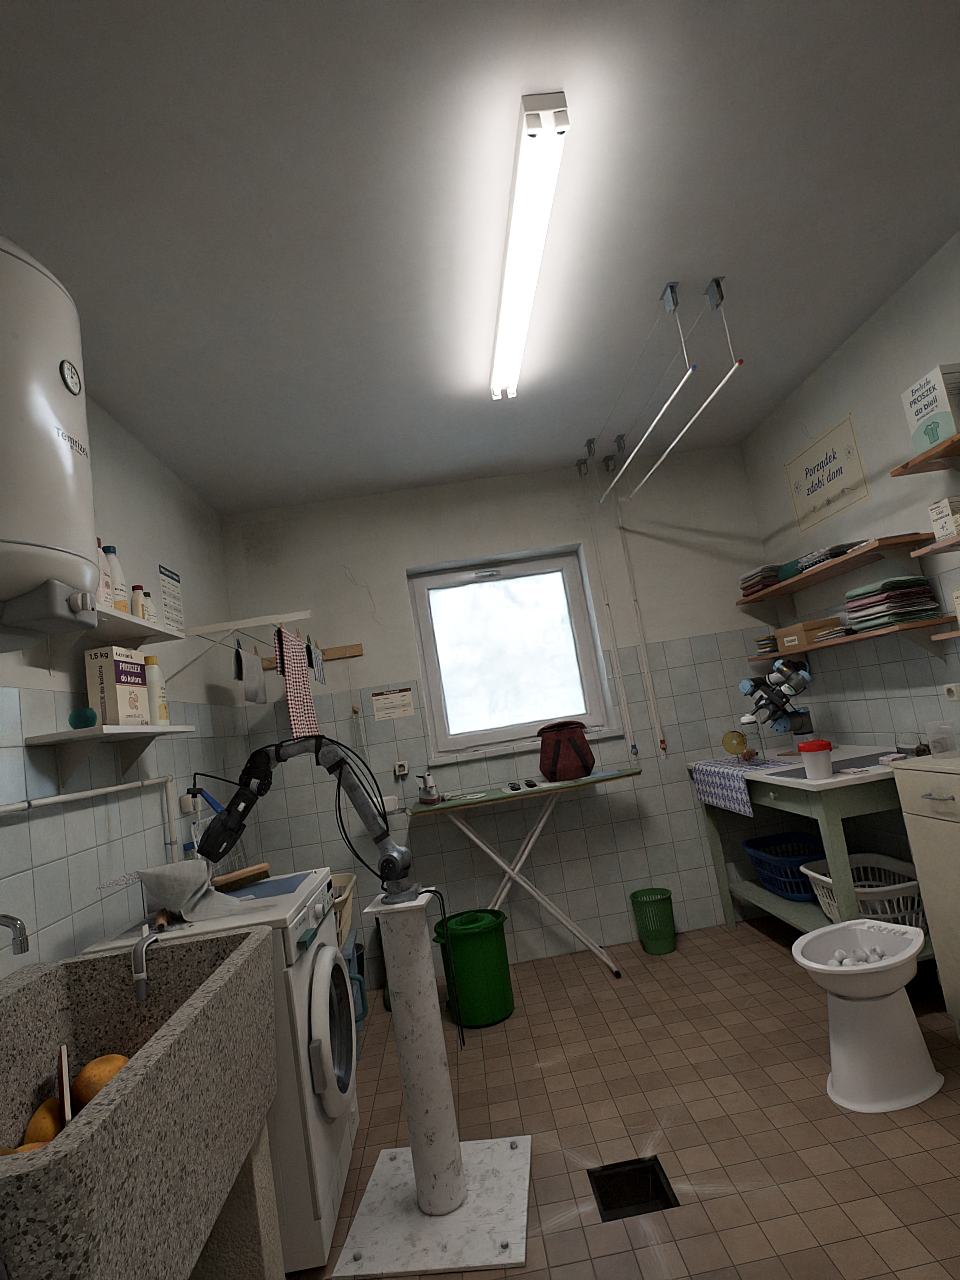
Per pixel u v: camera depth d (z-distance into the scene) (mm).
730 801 3006
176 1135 966
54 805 1768
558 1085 2229
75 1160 730
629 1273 1444
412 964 1775
